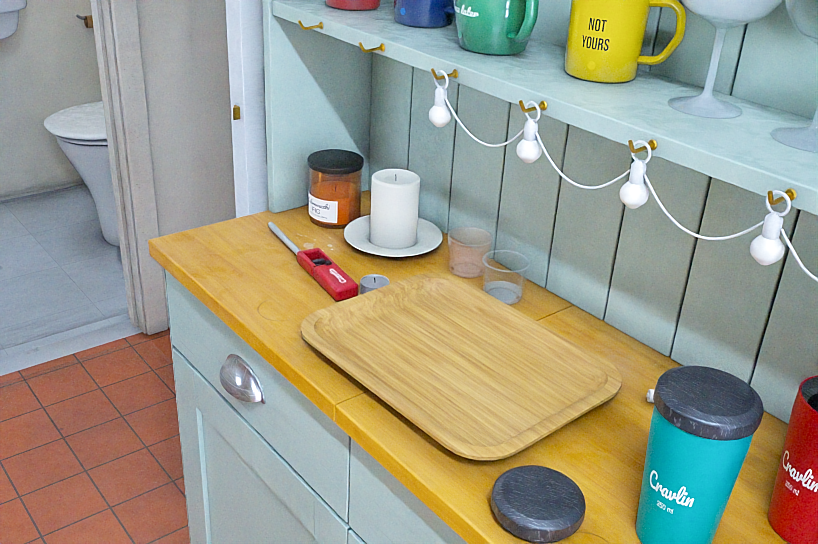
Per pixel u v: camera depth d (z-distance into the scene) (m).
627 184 0.749
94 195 2.957
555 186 1.084
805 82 0.800
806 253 0.843
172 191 2.422
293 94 1.254
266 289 1.110
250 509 1.257
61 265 2.901
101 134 2.746
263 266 1.165
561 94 0.831
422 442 0.853
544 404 0.914
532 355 0.997
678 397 0.672
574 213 1.070
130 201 2.352
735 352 0.938
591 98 0.824
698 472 0.675
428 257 1.215
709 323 0.955
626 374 0.980
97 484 1.981
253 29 1.280
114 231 3.011
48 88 3.284
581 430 0.884
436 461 0.829
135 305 2.546
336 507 1.009
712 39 0.862
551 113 0.826
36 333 2.525
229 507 1.326
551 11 1.015
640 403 0.931
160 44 2.229
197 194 2.477
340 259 1.196
